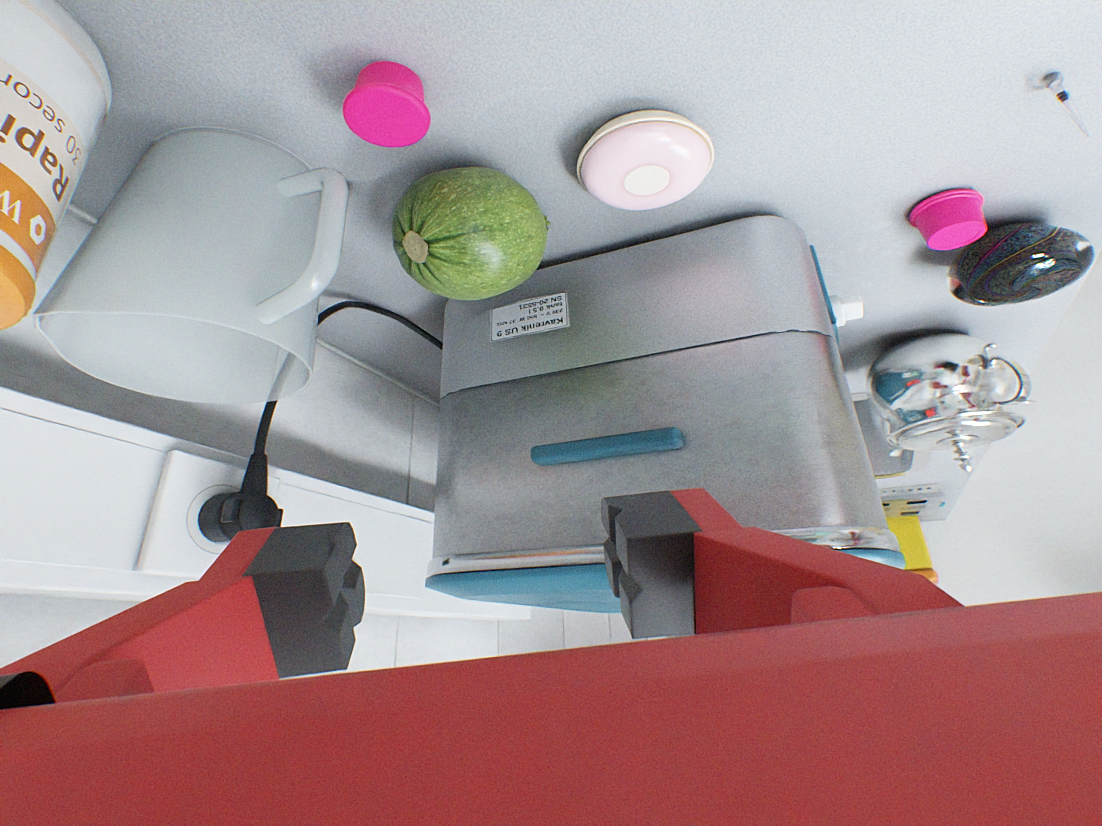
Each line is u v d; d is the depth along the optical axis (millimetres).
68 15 288
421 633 650
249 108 347
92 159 382
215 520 381
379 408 673
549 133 367
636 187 370
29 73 264
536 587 381
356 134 331
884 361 601
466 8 294
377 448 654
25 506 316
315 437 578
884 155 387
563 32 307
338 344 619
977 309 569
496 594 397
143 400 438
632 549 81
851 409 365
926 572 1389
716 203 427
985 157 390
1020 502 1525
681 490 94
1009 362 530
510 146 376
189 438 463
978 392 552
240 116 352
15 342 375
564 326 444
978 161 393
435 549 420
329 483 512
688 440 373
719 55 320
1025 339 627
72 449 342
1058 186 416
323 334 599
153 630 66
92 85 300
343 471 601
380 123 324
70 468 339
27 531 314
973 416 545
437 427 766
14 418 320
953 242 427
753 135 370
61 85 279
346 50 314
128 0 289
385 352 637
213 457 421
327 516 500
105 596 362
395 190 411
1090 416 1541
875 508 334
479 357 465
